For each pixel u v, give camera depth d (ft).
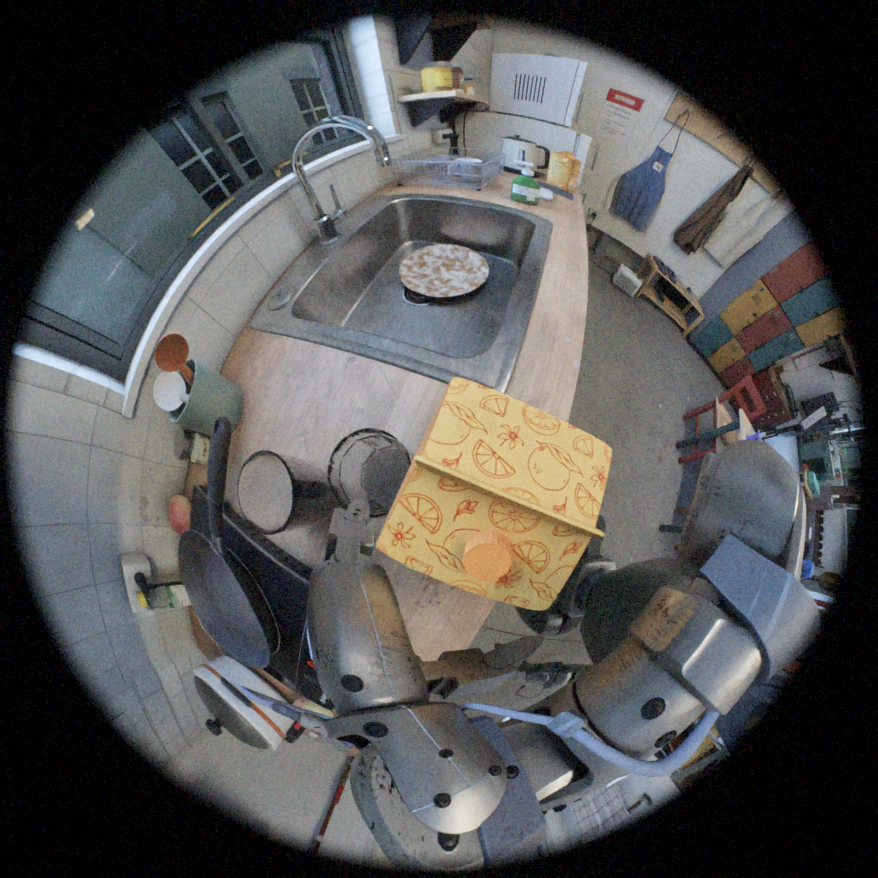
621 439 3.844
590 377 4.089
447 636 0.895
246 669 0.738
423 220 1.700
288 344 1.209
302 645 0.739
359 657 0.207
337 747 0.534
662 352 4.064
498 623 3.466
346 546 0.406
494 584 0.331
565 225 1.289
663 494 3.547
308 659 0.721
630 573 0.801
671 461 3.638
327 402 1.120
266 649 0.694
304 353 1.185
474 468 0.326
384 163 0.602
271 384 1.172
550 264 1.193
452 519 0.329
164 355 0.483
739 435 2.068
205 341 1.004
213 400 0.911
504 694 3.035
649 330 4.187
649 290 4.043
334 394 1.124
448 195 1.429
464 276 1.828
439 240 1.910
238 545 0.840
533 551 0.311
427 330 1.766
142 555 0.528
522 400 1.055
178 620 0.719
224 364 1.253
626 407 3.934
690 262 2.031
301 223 1.164
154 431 0.754
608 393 4.010
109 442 0.320
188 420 0.789
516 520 0.310
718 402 2.290
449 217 1.591
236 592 0.782
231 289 0.999
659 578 0.573
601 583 0.998
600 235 4.059
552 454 0.344
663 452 3.697
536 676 1.047
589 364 4.135
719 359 3.073
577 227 1.286
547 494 0.314
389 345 1.138
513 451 0.342
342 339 1.166
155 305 0.516
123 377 0.444
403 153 1.249
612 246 4.158
